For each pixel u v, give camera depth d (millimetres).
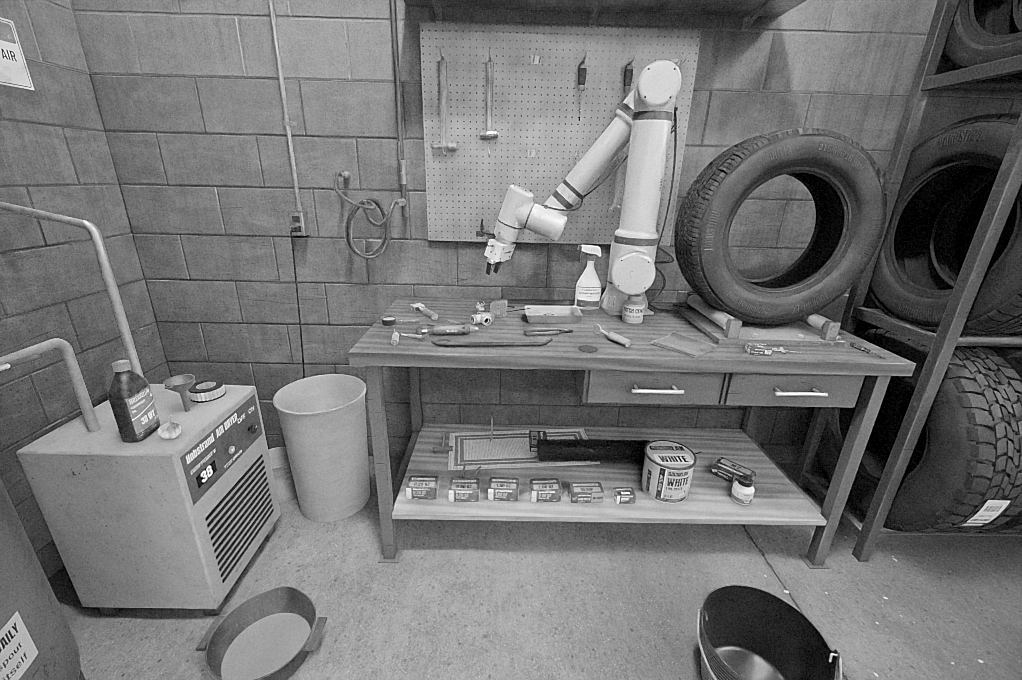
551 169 1831
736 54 1709
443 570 1680
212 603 1434
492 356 1390
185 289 2028
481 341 1504
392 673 1329
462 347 1447
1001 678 1355
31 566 943
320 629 1364
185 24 1669
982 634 1487
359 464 1901
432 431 2181
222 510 1455
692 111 1778
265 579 1626
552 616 1514
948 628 1505
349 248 1965
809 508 1723
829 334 1524
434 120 1766
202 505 1361
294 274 2005
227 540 1489
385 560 1712
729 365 1403
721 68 1725
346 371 2174
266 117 1780
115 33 1679
